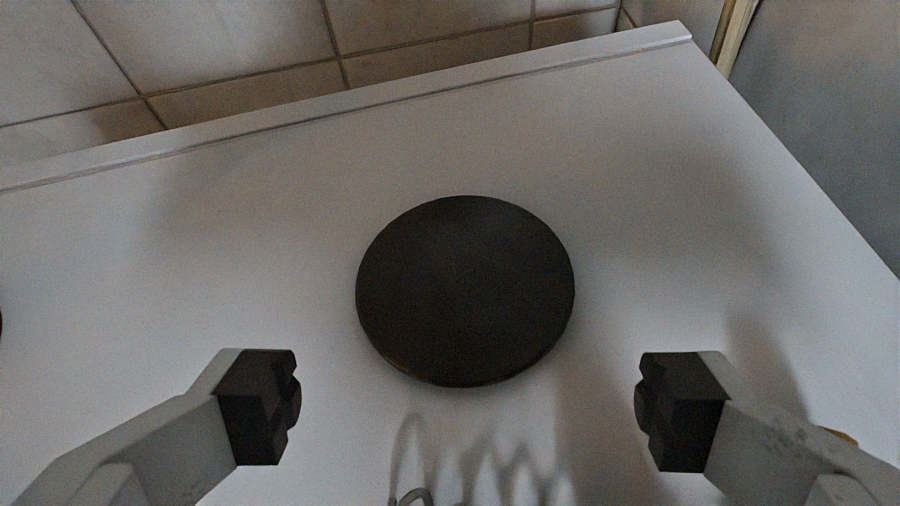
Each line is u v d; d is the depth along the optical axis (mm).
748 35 247
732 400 83
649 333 137
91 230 177
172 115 383
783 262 145
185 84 364
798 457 73
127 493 69
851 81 196
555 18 375
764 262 146
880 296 137
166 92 367
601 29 389
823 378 126
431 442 127
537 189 169
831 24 199
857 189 203
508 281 140
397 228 155
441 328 134
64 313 159
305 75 376
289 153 190
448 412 131
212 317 153
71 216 182
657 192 164
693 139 175
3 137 371
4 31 309
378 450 127
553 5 365
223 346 147
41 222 182
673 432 87
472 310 136
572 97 192
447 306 137
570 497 117
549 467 121
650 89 191
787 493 76
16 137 373
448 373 129
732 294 141
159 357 147
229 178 185
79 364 148
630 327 139
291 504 122
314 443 129
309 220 171
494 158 178
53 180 197
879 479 66
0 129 365
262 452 93
